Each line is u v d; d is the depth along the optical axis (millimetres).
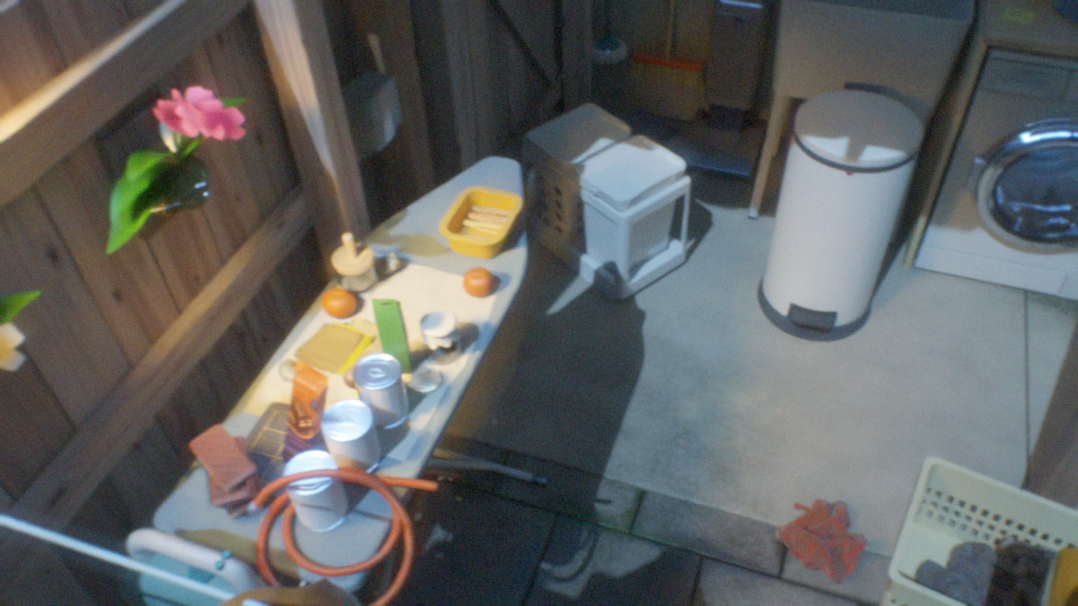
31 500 1413
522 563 2400
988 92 2638
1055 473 2212
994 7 2581
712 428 2695
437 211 2051
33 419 1412
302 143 1827
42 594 1516
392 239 1986
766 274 3020
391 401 1578
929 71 2742
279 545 1466
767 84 3584
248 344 1930
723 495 2534
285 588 785
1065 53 2454
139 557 1376
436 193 2097
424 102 2480
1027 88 2564
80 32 1331
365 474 1521
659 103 3803
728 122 3592
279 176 1900
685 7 3474
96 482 1523
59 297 1407
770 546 2423
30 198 1313
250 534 1481
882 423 2700
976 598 2180
